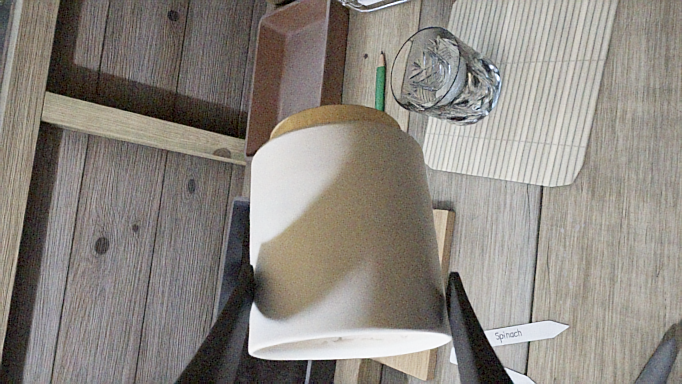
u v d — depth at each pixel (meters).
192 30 0.860
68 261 0.741
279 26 0.823
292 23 0.805
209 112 0.885
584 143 0.471
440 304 0.197
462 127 0.570
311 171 0.199
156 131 0.777
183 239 0.858
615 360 0.431
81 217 0.750
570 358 0.457
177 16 0.842
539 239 0.492
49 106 0.679
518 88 0.527
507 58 0.541
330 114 0.217
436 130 0.595
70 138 0.738
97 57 0.760
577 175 0.474
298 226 0.192
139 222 0.808
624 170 0.446
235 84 0.918
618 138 0.453
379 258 0.185
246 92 0.933
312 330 0.176
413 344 0.234
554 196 0.487
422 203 0.209
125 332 0.797
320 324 0.176
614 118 0.457
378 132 0.208
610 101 0.462
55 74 0.723
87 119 0.711
